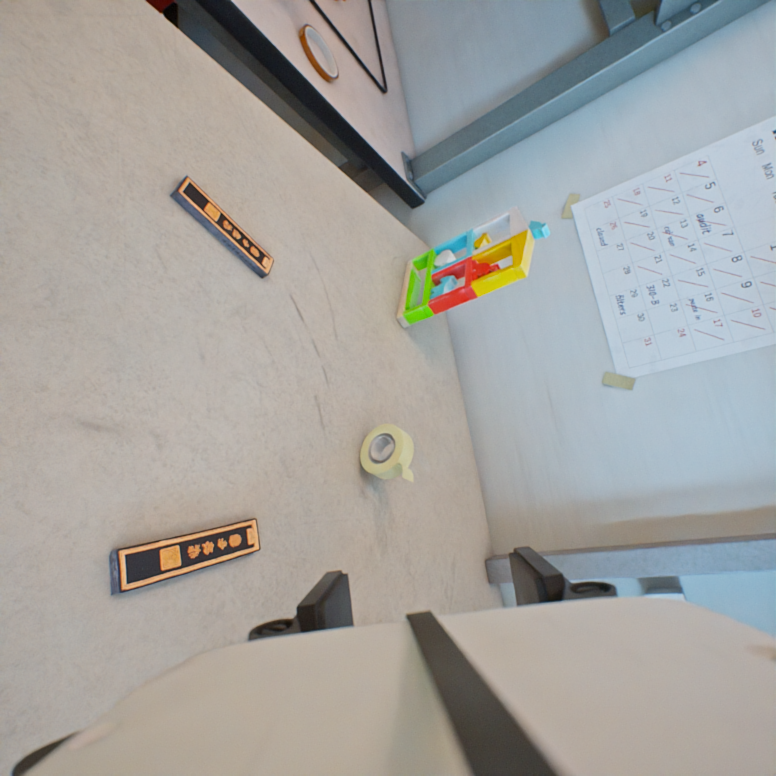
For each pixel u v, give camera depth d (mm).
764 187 565
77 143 285
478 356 752
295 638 78
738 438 547
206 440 307
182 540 265
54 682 206
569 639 58
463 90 842
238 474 322
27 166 255
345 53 704
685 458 573
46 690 202
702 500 558
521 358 711
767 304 548
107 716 58
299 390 402
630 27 627
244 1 495
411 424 564
